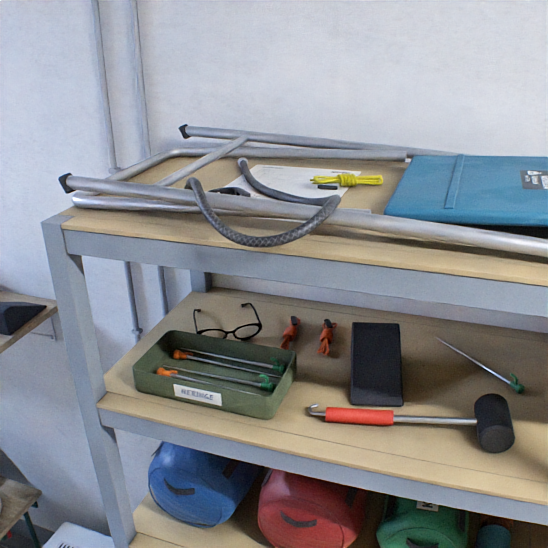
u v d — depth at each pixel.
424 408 0.982
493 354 1.123
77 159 1.425
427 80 1.070
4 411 1.997
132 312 1.547
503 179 0.855
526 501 0.788
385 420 0.925
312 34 1.107
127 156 1.371
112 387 1.061
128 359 1.146
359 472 0.873
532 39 0.975
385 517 1.083
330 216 0.756
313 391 1.037
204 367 1.110
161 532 1.214
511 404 0.979
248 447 0.931
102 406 1.014
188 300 1.370
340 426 0.948
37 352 1.790
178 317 1.297
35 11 1.290
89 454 1.920
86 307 0.961
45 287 1.654
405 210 0.769
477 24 0.997
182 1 1.165
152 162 1.148
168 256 0.826
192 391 0.995
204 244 0.794
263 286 1.391
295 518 1.076
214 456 1.173
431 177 0.898
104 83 1.290
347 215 0.749
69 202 1.491
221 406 0.987
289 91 1.171
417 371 1.082
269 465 0.933
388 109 1.118
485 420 0.872
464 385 1.036
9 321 1.464
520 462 0.851
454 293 0.700
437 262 0.703
